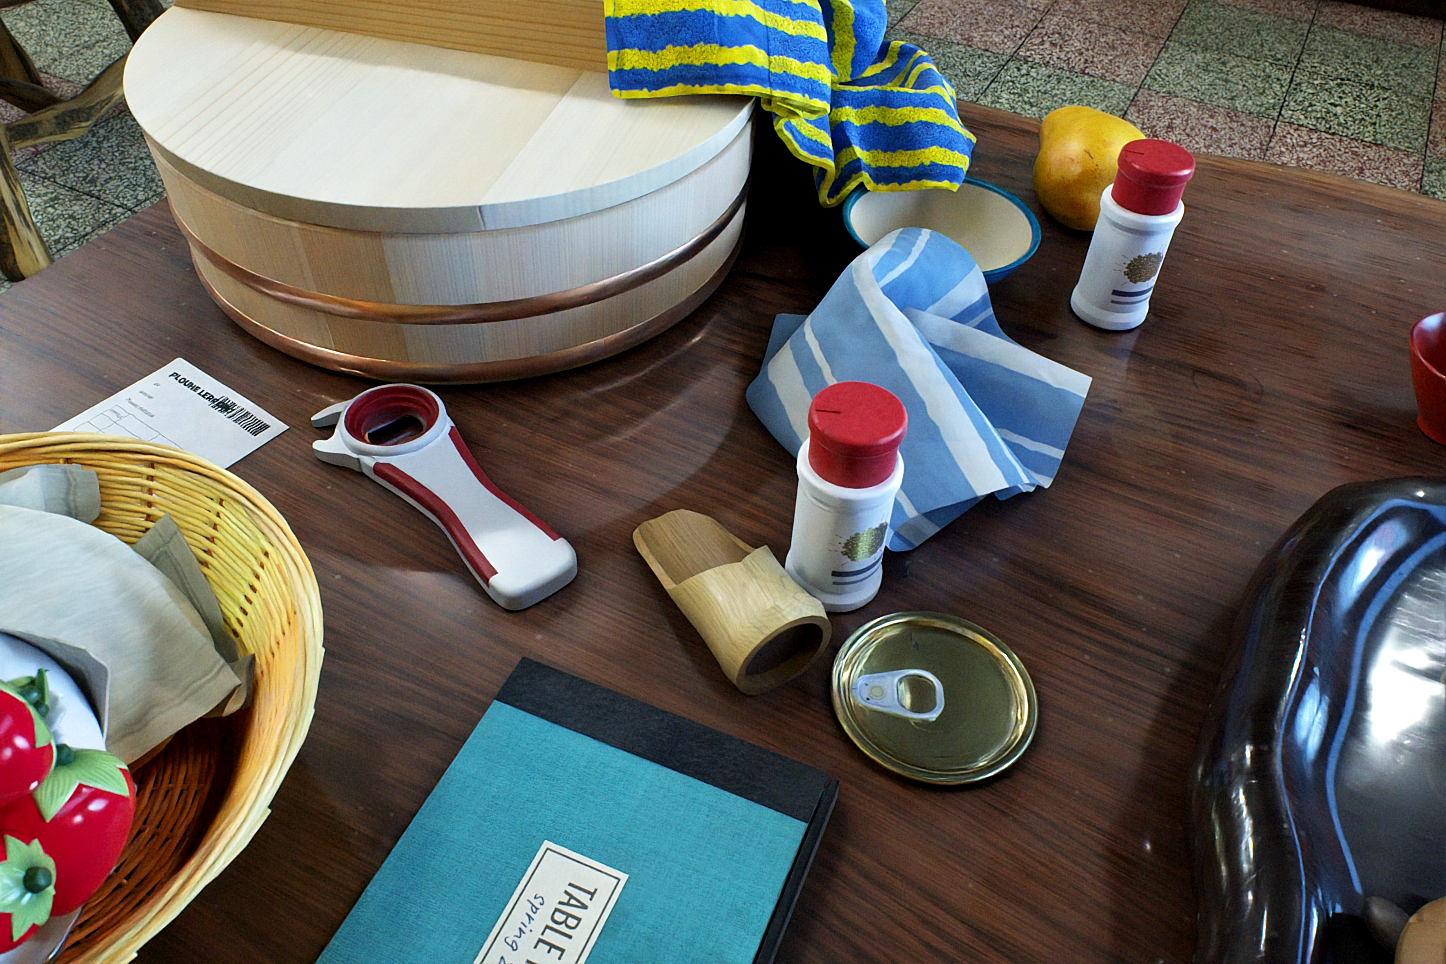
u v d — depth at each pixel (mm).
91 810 298
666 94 570
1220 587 505
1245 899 347
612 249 550
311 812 412
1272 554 459
